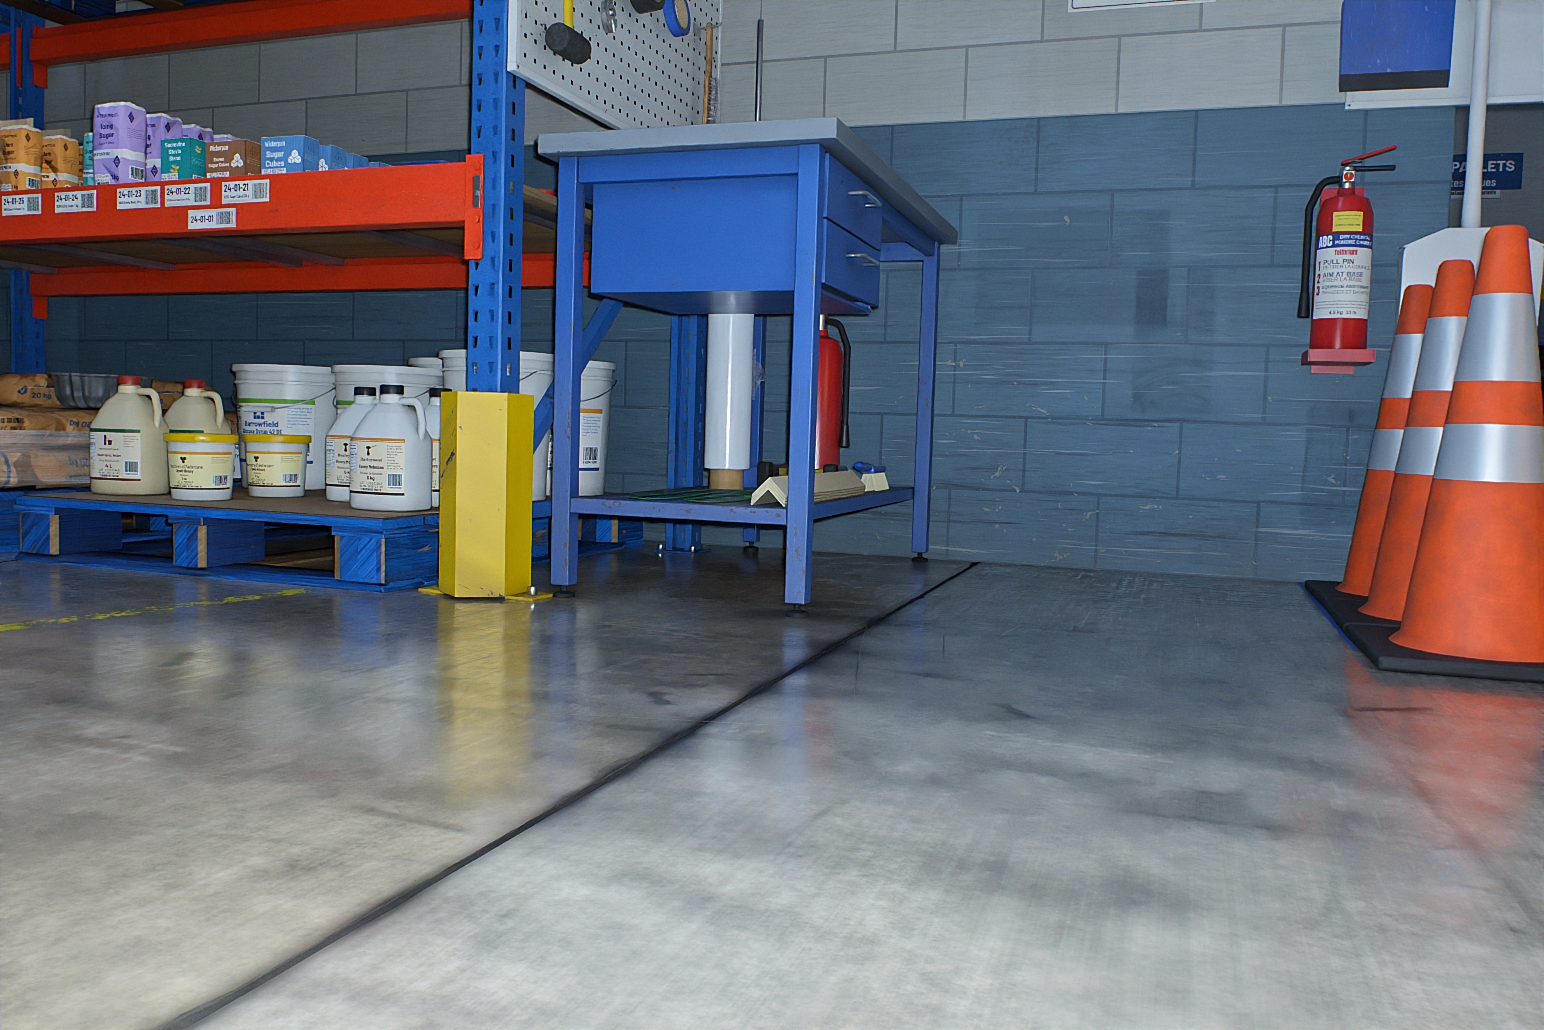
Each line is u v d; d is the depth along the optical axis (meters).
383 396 2.542
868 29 3.298
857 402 3.371
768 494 2.299
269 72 3.973
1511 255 1.869
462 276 3.487
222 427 2.958
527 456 2.365
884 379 3.341
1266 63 2.970
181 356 4.166
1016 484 3.238
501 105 2.285
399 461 2.500
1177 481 3.101
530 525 2.391
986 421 3.255
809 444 2.174
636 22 2.758
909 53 3.264
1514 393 1.855
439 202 2.342
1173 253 3.070
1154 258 3.087
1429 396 2.239
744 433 2.796
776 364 3.443
